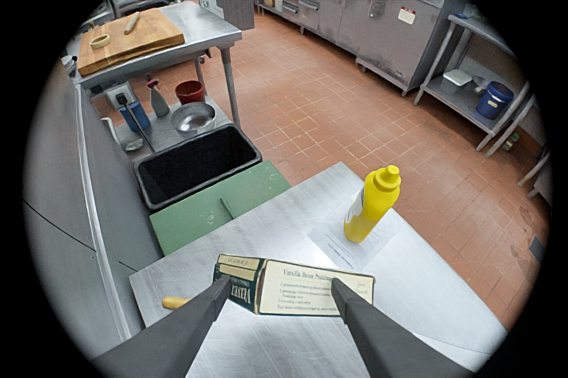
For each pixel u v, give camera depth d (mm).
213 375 331
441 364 66
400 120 2093
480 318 382
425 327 378
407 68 2035
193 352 87
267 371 338
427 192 1630
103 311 305
